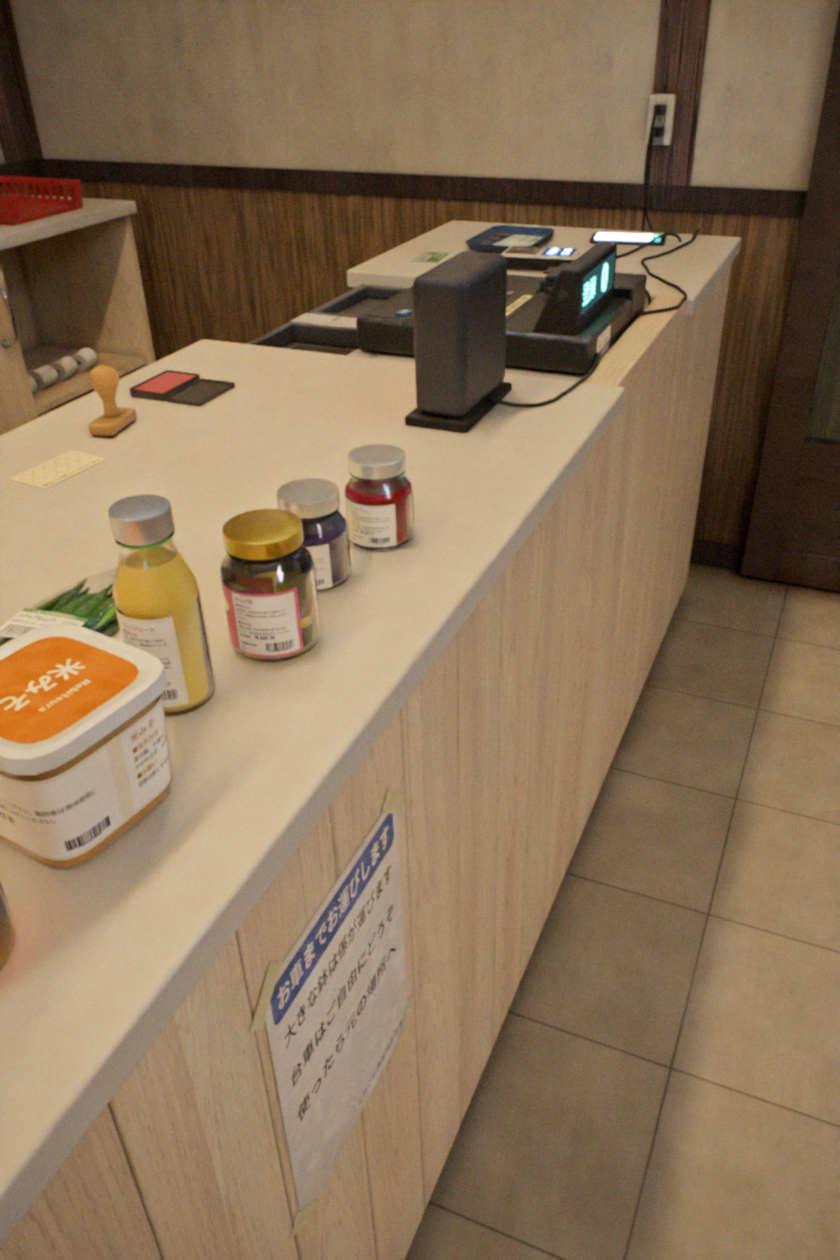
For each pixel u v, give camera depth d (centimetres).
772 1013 145.1
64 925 53.4
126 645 59.6
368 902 78.9
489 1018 131.6
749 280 220.4
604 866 170.3
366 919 79.3
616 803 183.6
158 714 58.2
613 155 218.2
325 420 117.5
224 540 70.5
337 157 243.2
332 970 74.6
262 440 112.5
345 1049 80.8
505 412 118.7
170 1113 55.9
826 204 202.8
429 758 86.1
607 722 174.3
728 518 251.1
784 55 196.5
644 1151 128.1
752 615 238.4
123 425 115.4
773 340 224.9
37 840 55.3
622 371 130.9
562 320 132.7
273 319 274.0
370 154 239.5
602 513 133.8
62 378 260.7
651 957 154.0
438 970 102.9
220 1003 58.9
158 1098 54.3
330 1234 87.2
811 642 228.0
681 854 172.3
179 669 66.7
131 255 261.8
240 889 55.8
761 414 234.5
